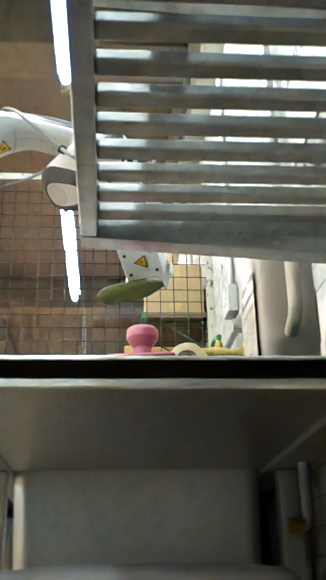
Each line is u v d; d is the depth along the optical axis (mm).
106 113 679
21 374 853
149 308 2774
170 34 571
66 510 1421
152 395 925
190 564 936
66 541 1400
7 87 4423
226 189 803
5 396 916
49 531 1405
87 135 665
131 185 797
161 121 680
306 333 989
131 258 1295
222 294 2277
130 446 1233
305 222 864
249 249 862
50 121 1359
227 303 2182
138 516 1426
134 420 1053
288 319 969
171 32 569
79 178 733
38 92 4472
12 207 5774
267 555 1559
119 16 561
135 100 645
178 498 1443
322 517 1317
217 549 1414
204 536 1421
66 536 1404
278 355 974
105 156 726
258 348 993
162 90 641
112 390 860
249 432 1146
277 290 1010
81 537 1405
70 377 856
